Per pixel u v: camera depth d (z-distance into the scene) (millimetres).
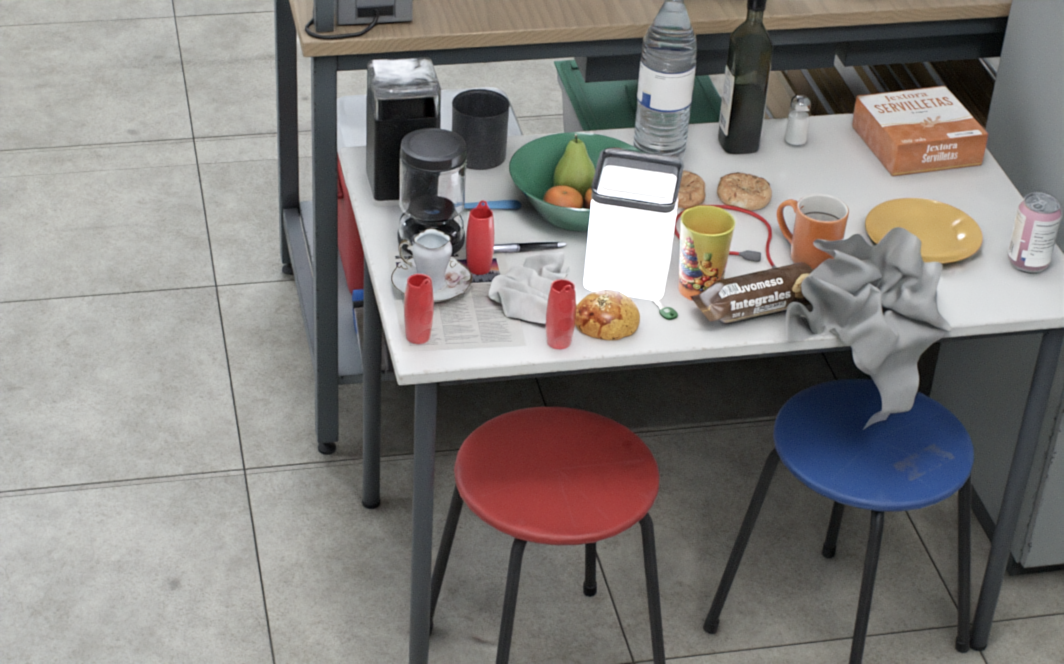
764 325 3090
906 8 3584
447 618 3617
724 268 3110
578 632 3603
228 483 3878
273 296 4363
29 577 3654
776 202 3364
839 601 3693
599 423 3348
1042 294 3186
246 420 4029
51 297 4326
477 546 3768
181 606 3612
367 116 3292
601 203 3033
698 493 3913
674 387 4171
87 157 4769
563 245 3237
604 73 3682
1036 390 3276
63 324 4253
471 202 3304
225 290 4373
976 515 3890
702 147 3492
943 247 3270
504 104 3401
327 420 3905
